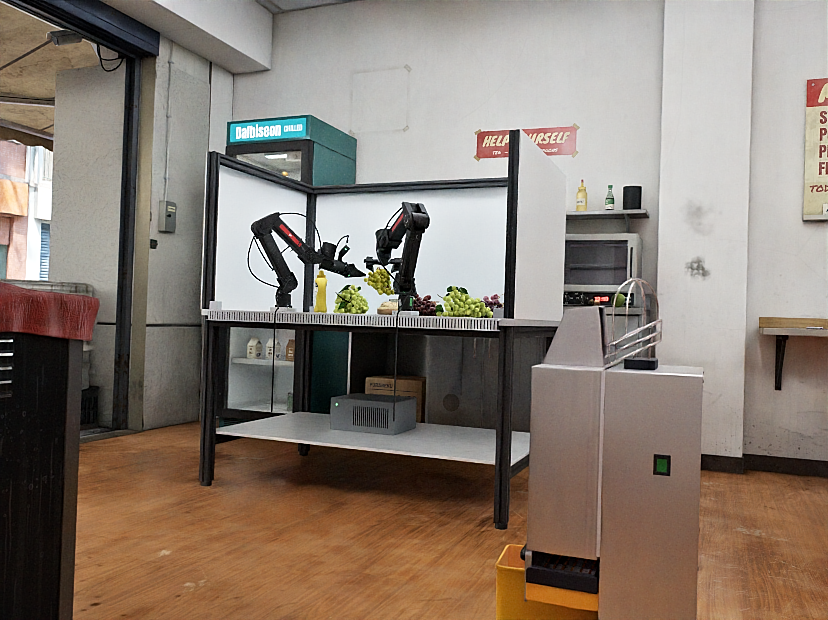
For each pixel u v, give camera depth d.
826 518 2.976
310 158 4.336
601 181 4.302
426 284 3.751
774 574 2.273
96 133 4.761
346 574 2.151
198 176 4.992
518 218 2.659
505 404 2.670
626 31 4.269
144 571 2.121
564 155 4.389
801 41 3.918
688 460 1.249
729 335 3.880
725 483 3.585
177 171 4.796
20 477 1.308
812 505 3.190
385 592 2.020
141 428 4.553
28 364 1.317
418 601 1.963
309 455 3.954
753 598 2.065
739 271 3.869
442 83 4.702
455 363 4.048
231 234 3.382
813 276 3.868
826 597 2.091
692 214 3.965
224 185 3.325
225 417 4.539
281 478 3.379
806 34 3.910
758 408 3.953
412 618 1.851
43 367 1.347
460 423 4.028
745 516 2.966
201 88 4.999
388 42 4.857
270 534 2.516
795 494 3.394
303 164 4.331
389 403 3.259
